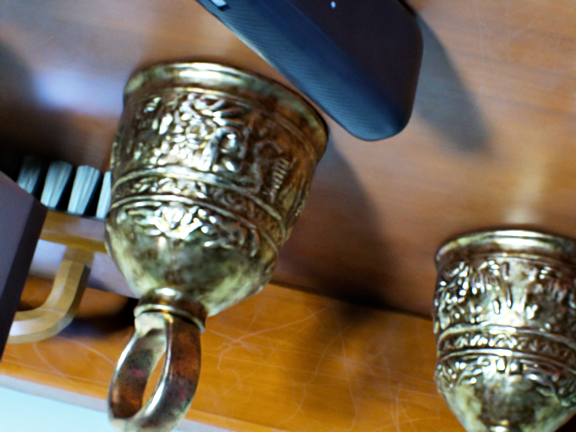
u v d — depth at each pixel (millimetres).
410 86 277
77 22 328
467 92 318
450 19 289
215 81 330
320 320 467
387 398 455
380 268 442
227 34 317
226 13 242
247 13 241
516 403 370
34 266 427
